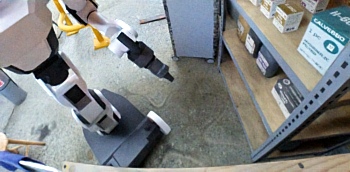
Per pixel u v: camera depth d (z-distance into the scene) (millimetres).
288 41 483
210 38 1244
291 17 474
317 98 325
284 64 445
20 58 478
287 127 451
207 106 1132
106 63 1893
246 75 786
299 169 259
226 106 1075
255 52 806
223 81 1236
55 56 643
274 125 567
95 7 784
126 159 890
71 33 2591
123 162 880
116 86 1590
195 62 1493
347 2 565
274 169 276
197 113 1120
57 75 666
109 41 2148
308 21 503
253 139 794
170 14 1270
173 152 966
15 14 419
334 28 315
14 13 419
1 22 401
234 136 907
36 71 603
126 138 1007
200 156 893
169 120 1155
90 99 789
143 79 1556
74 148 1187
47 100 1688
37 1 468
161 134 1003
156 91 1402
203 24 1194
